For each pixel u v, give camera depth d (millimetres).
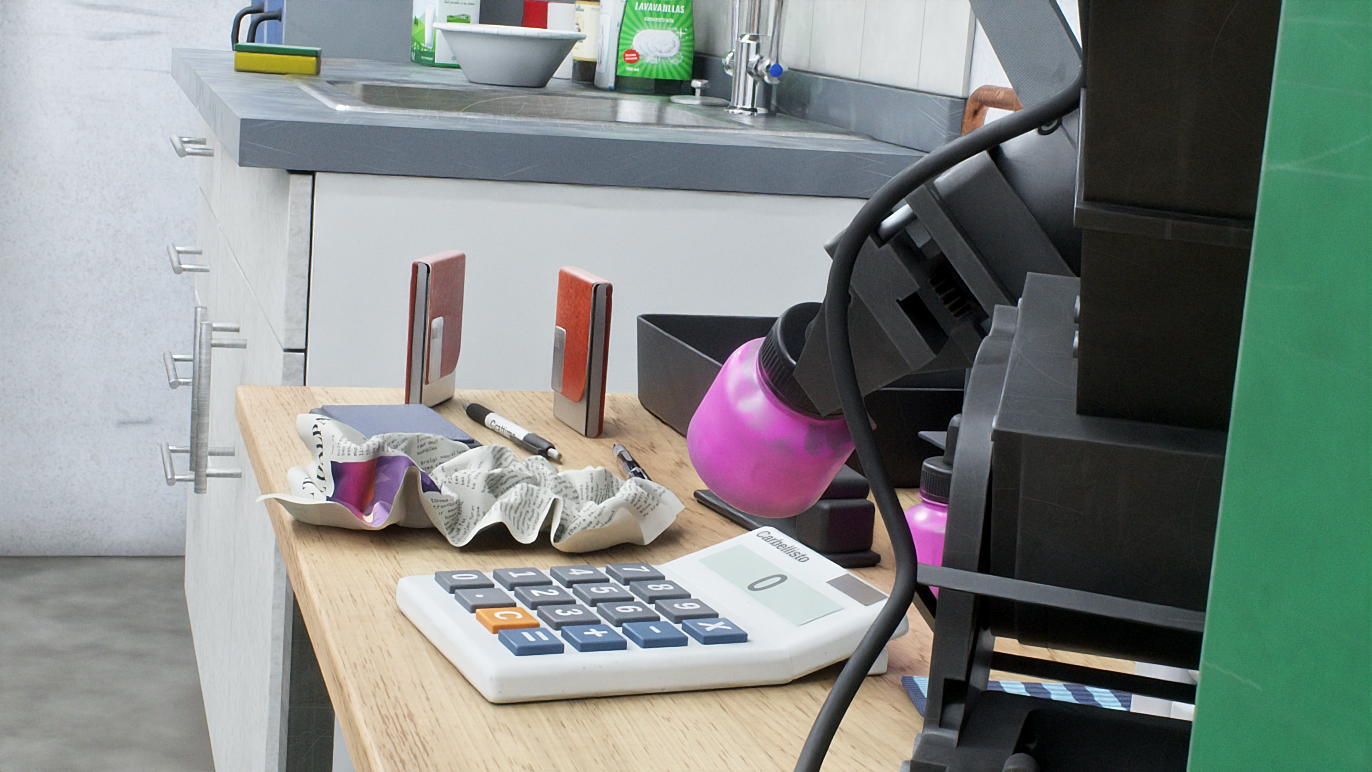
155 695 2974
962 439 468
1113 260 407
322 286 1696
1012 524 460
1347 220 182
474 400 1383
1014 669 522
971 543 466
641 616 865
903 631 869
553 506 1034
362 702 797
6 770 2664
